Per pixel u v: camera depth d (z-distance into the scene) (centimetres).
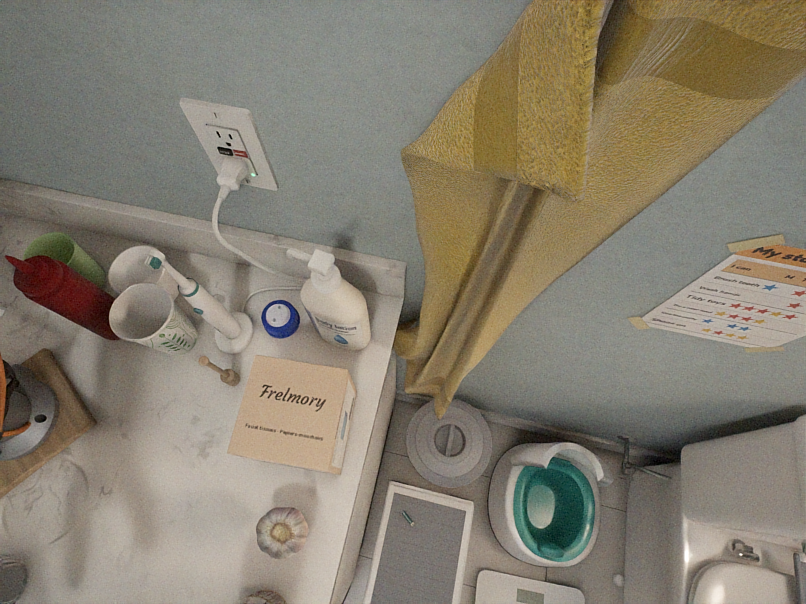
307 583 53.9
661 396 86.4
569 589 124.7
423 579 116.3
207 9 32.4
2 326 67.0
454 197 44.4
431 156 33.6
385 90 35.3
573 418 119.4
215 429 60.9
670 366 72.0
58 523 56.7
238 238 62.2
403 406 146.9
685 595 91.2
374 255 61.2
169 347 60.4
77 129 50.4
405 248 57.4
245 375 63.8
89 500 57.7
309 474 58.6
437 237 49.9
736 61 24.9
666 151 31.2
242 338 64.1
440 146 32.8
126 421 61.5
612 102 26.4
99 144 52.1
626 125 29.8
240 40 34.2
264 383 50.7
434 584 115.8
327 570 54.4
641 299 55.1
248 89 38.6
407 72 33.3
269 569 54.5
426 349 64.0
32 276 50.2
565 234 42.1
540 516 131.0
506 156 29.7
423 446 115.0
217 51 35.7
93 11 35.0
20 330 66.7
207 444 60.2
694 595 88.5
